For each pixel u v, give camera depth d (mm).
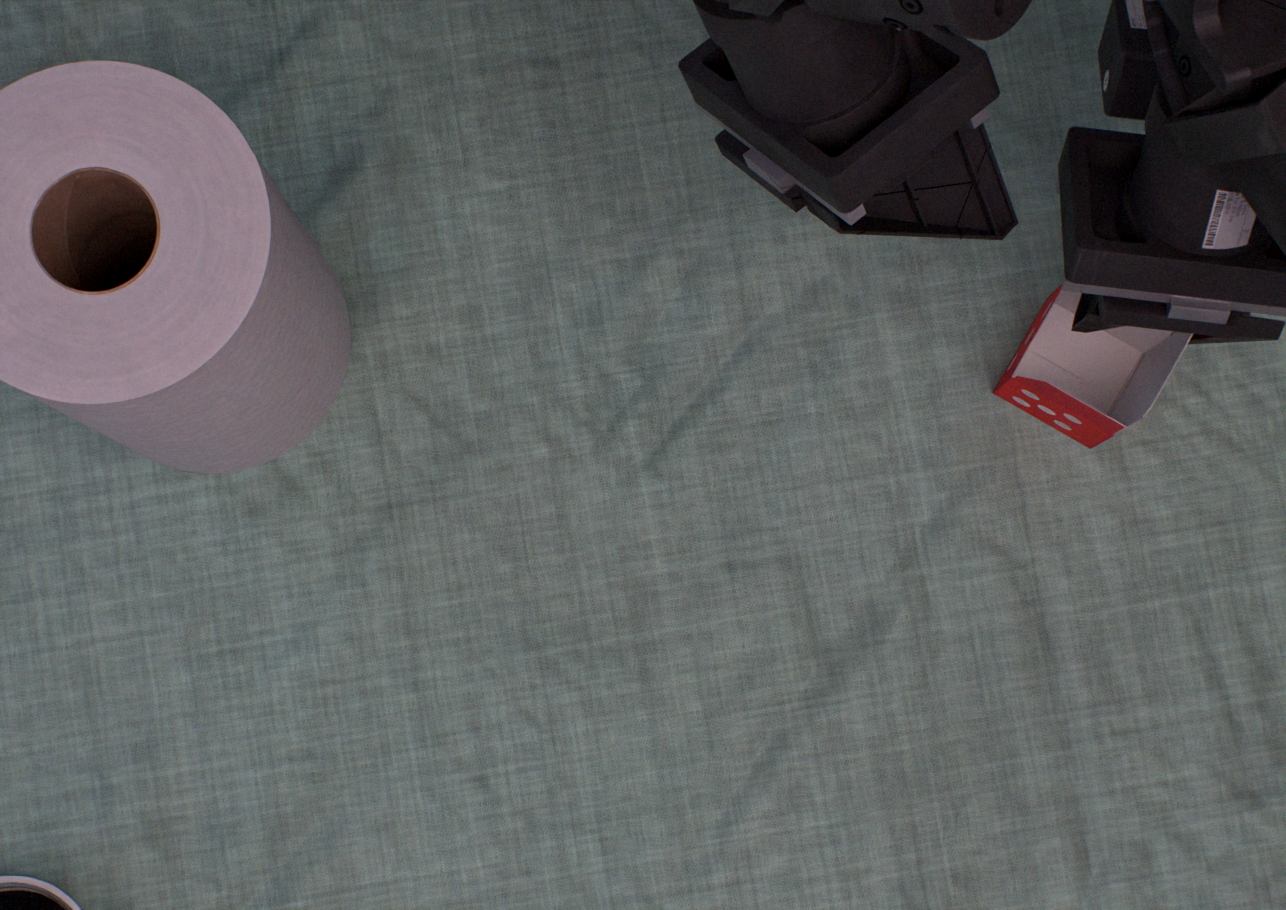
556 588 996
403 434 1005
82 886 981
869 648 993
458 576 997
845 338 1010
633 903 980
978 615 995
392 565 998
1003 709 990
